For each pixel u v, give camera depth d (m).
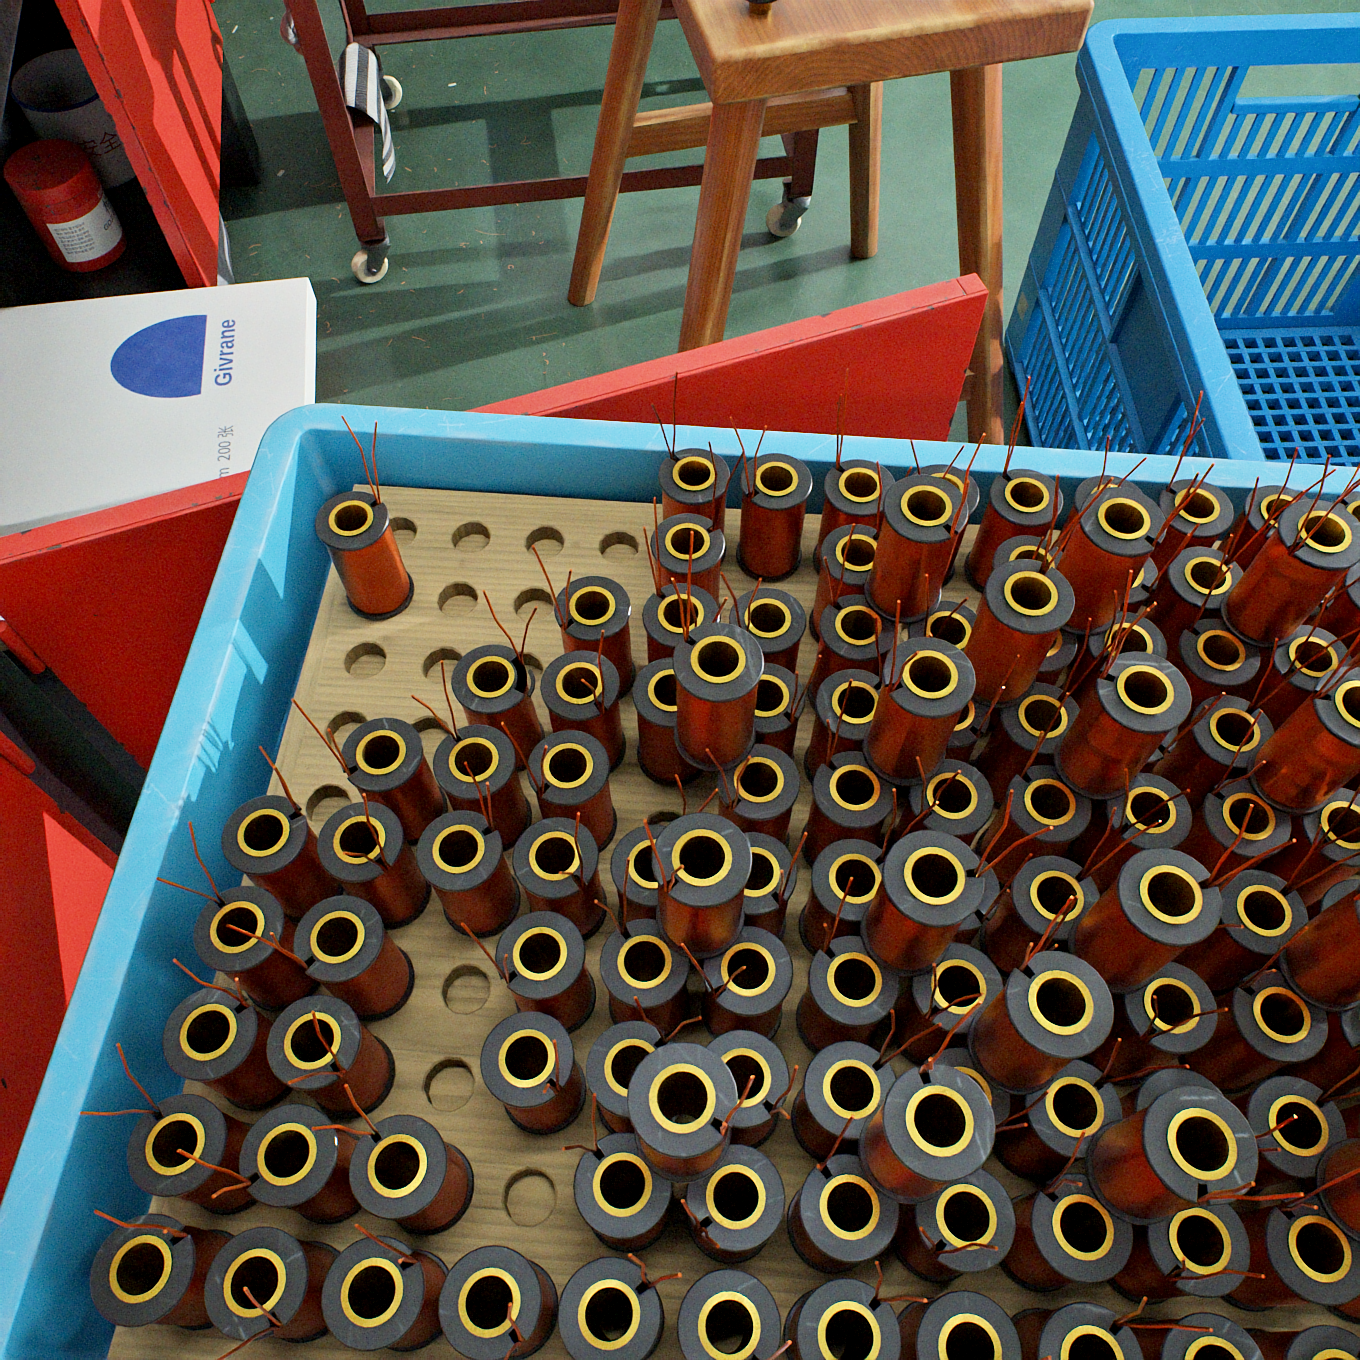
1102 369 1.011
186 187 1.027
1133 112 0.931
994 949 0.406
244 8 1.602
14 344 0.983
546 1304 0.340
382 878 0.386
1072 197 1.060
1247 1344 0.314
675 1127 0.293
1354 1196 0.316
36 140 1.169
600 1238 0.370
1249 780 0.394
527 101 1.500
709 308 0.890
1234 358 1.264
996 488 0.457
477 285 1.335
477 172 1.432
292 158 1.446
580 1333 0.315
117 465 0.918
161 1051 0.412
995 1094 0.345
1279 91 1.504
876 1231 0.327
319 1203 0.347
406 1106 0.392
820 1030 0.378
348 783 0.451
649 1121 0.295
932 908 0.322
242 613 0.453
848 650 0.421
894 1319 0.317
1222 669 0.415
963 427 1.229
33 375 0.966
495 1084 0.347
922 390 0.671
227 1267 0.324
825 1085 0.346
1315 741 0.358
